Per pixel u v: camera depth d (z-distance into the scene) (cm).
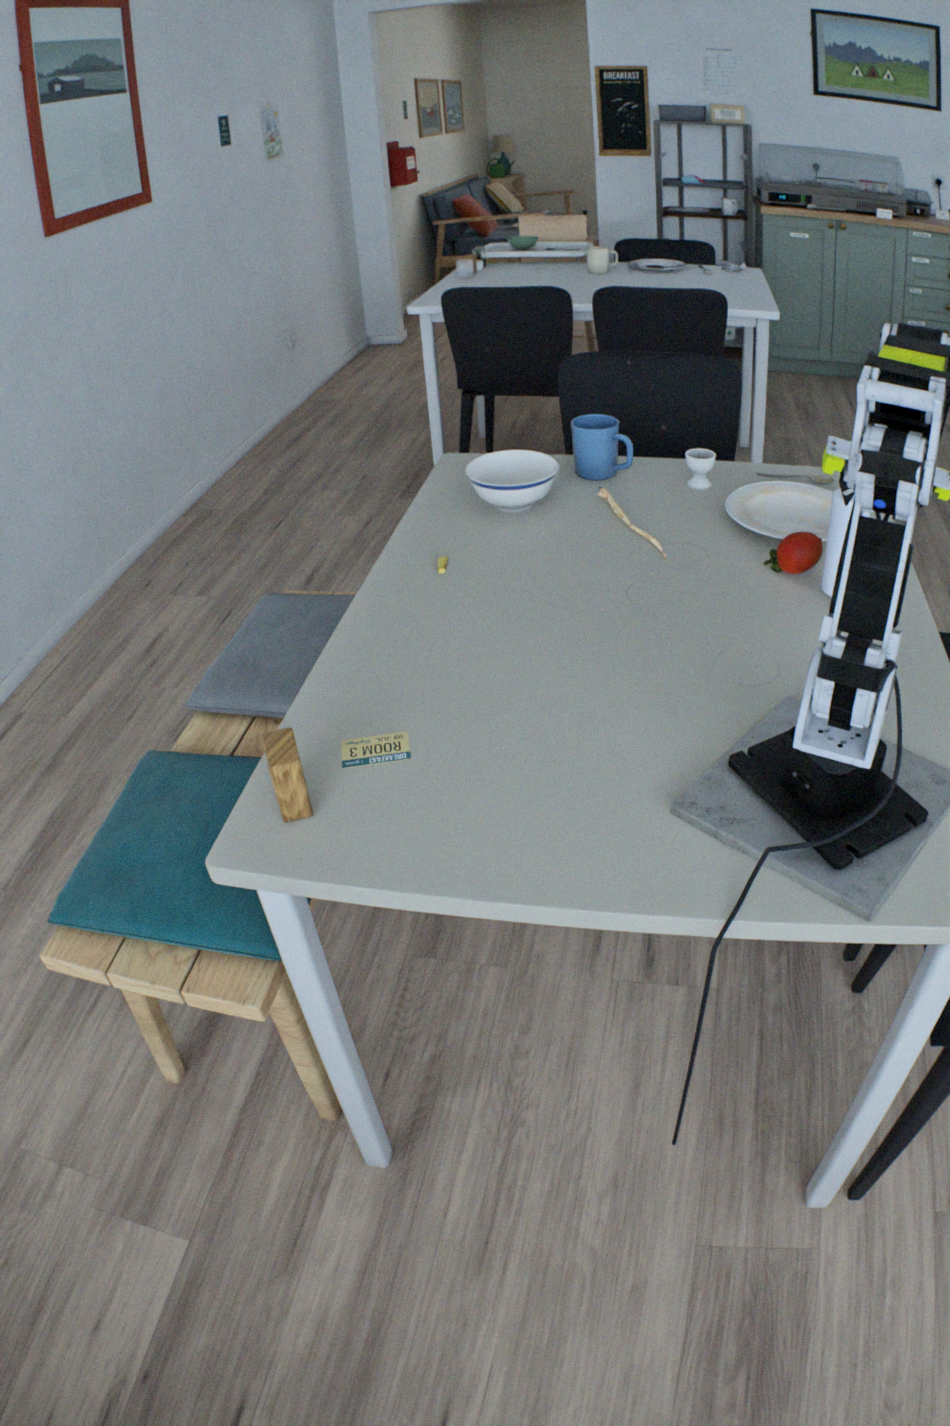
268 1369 103.5
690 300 255.1
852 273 401.9
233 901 118.3
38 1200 124.9
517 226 650.0
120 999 161.9
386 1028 156.1
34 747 228.5
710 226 449.9
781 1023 150.2
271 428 413.3
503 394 301.0
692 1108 138.4
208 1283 115.2
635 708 104.3
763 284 294.2
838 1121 132.5
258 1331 108.8
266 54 347.1
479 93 732.4
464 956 168.8
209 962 114.6
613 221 459.6
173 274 313.3
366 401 436.2
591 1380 101.3
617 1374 101.8
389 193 479.5
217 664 165.0
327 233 450.3
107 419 287.4
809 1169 126.1
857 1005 151.0
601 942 169.2
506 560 134.4
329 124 429.8
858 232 387.9
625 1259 117.4
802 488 146.1
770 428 378.6
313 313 447.1
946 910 76.3
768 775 90.3
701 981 159.7
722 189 435.7
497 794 94.3
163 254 303.8
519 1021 156.0
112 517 298.1
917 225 375.8
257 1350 106.1
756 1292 110.0
